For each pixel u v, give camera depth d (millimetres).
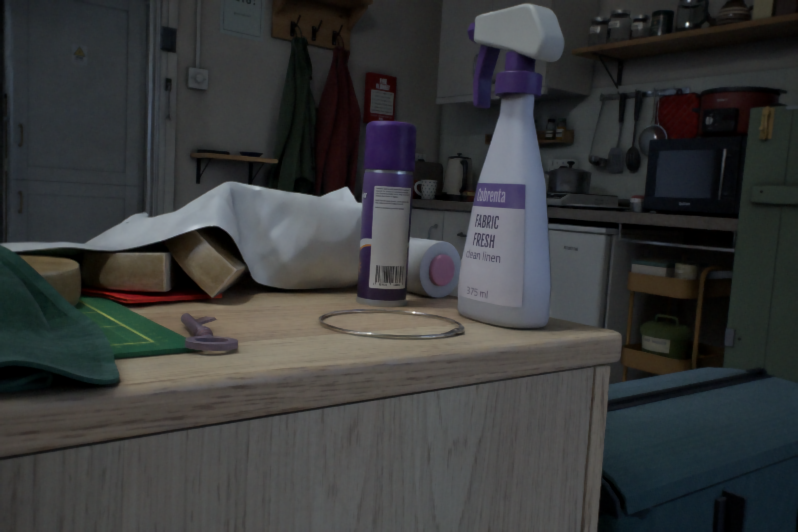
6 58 4220
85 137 4374
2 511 294
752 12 2667
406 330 489
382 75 3699
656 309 2773
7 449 291
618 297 2618
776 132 1773
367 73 3668
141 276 527
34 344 355
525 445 486
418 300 635
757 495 740
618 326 2637
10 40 4118
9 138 4197
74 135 4336
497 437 468
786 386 931
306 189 3412
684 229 2856
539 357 481
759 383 932
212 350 385
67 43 4260
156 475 331
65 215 4355
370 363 398
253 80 3318
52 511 306
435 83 3965
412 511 430
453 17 3481
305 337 446
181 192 3172
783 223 1764
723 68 2753
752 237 1818
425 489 434
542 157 3441
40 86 4199
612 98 3123
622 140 3092
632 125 3053
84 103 4350
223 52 3217
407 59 3832
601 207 2608
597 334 523
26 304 388
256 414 358
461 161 3545
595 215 2564
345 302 598
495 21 541
